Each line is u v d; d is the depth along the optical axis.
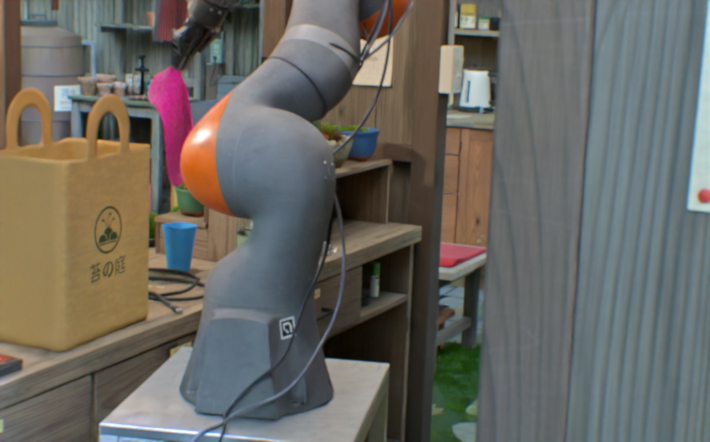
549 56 0.952
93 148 2.215
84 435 2.231
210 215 2.928
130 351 2.320
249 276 1.958
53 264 2.174
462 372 5.041
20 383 2.058
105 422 1.904
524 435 1.004
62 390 2.162
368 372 2.196
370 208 3.495
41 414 2.119
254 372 1.926
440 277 4.908
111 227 2.289
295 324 1.965
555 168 0.962
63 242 2.166
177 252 2.799
